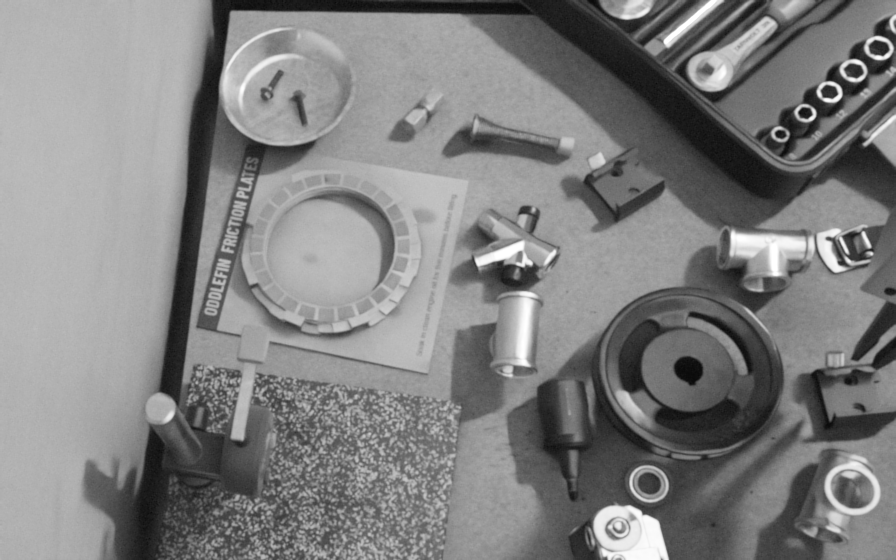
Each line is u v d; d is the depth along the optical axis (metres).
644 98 0.840
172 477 0.776
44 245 0.543
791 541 0.730
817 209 0.798
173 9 0.803
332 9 0.950
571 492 0.744
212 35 0.974
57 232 0.563
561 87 0.860
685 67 0.827
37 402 0.551
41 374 0.554
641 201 0.806
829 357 0.741
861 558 0.720
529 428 0.780
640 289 0.800
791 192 0.789
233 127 0.894
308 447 0.768
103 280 0.662
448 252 0.829
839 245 0.782
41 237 0.538
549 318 0.803
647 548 0.652
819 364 0.764
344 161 0.867
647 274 0.803
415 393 0.801
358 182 0.846
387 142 0.868
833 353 0.740
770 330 0.776
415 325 0.815
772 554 0.730
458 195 0.843
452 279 0.824
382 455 0.758
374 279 0.832
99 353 0.665
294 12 0.920
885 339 0.762
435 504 0.742
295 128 0.879
